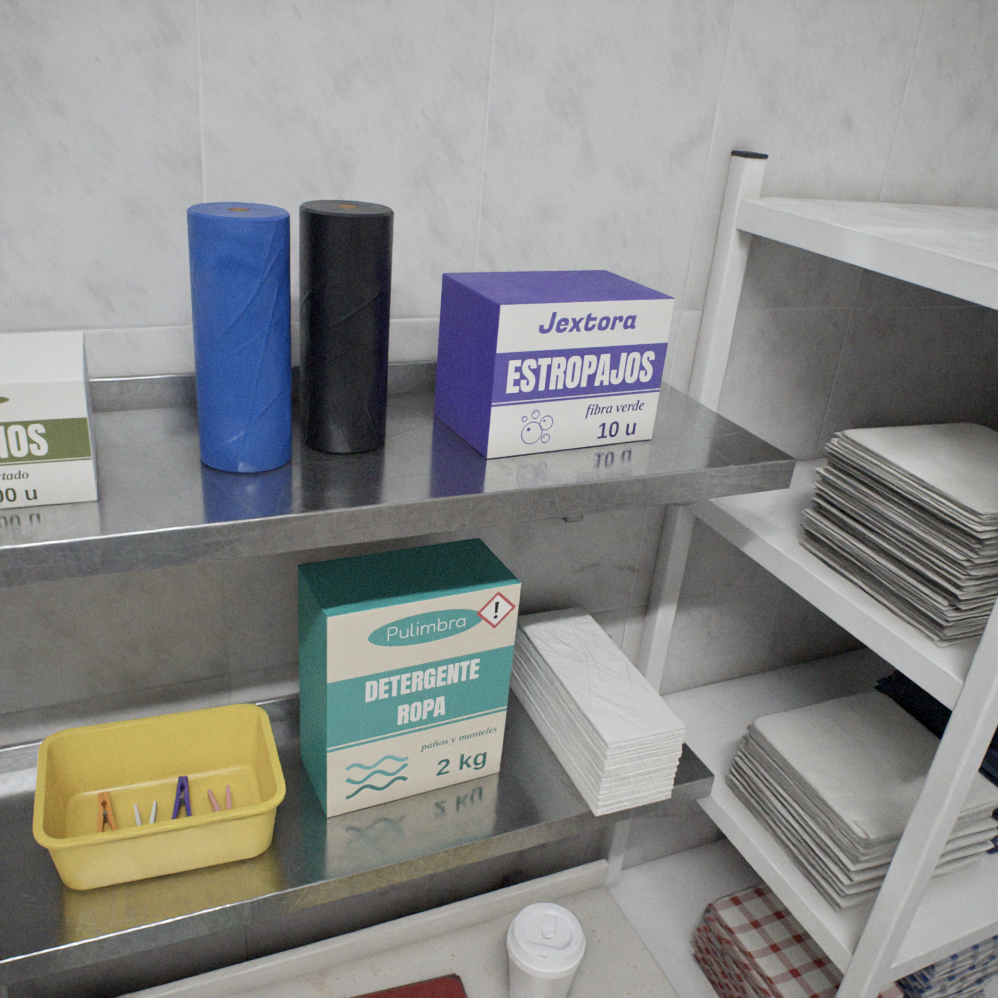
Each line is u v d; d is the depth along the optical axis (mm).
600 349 766
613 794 915
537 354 740
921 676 785
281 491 677
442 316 802
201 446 705
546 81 823
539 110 832
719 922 1201
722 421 897
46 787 798
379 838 873
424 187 822
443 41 772
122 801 880
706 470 785
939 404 1234
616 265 937
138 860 785
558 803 935
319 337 706
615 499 758
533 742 1017
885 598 849
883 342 1139
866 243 787
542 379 753
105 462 697
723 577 1211
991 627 713
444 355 809
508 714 1057
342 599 812
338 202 709
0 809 860
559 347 747
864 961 879
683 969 1259
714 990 1232
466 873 1270
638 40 840
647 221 928
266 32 715
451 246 857
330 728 841
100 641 891
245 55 717
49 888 786
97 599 871
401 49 762
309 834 870
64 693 900
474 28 777
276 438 699
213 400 674
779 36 895
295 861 839
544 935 1049
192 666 946
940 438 902
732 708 1248
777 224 885
